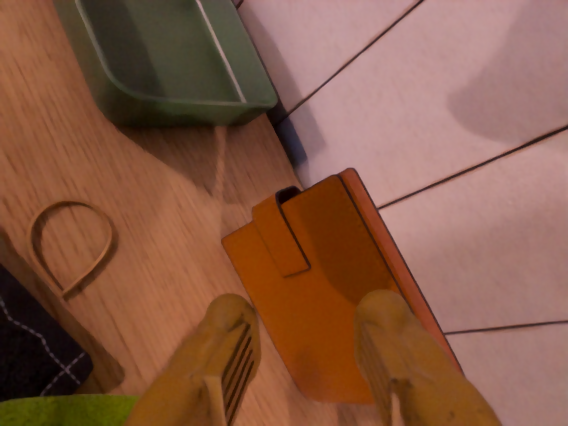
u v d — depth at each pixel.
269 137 0.259
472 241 0.205
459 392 0.075
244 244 0.174
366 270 0.131
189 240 0.174
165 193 0.175
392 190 0.230
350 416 0.205
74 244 0.136
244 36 0.230
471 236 0.205
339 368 0.158
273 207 0.150
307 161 0.270
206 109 0.181
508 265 0.196
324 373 0.166
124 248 0.149
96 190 0.150
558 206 0.173
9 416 0.094
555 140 0.167
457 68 0.186
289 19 0.246
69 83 0.161
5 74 0.142
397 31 0.201
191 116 0.183
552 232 0.178
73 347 0.116
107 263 0.141
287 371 0.185
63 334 0.116
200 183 0.194
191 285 0.165
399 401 0.081
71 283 0.130
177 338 0.150
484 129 0.185
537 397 0.205
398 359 0.086
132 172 0.166
